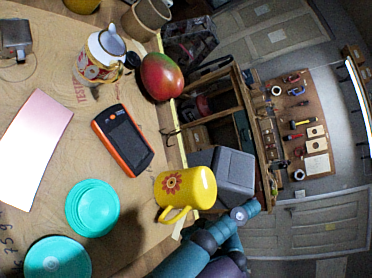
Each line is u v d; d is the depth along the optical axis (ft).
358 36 3.496
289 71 5.300
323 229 4.704
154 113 1.222
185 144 5.776
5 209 0.369
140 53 1.225
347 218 4.196
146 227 0.917
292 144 5.390
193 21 5.461
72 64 0.730
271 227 5.955
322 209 4.811
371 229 3.486
